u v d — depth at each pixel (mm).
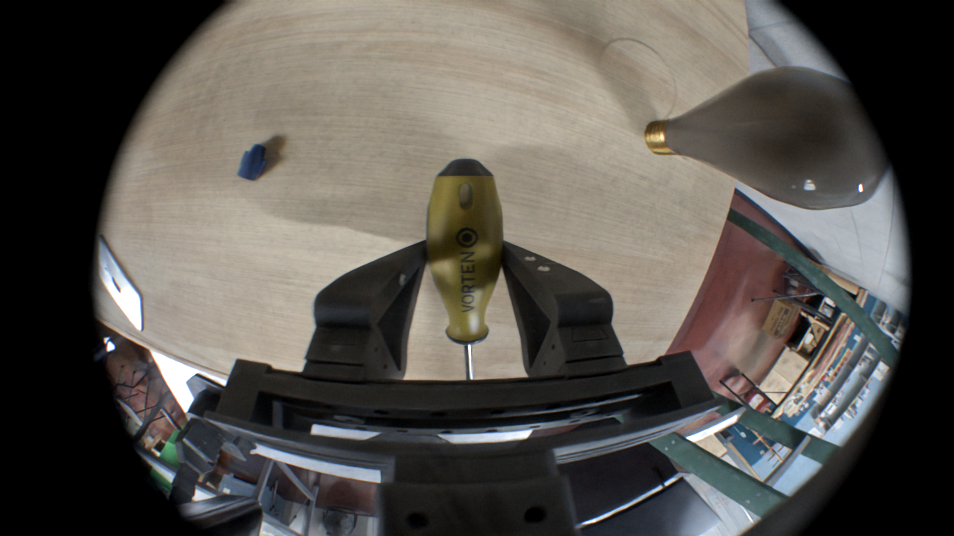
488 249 118
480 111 119
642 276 184
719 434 3150
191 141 78
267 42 68
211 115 76
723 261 1407
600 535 1040
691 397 62
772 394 2431
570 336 76
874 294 1126
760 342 2137
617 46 109
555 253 163
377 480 511
